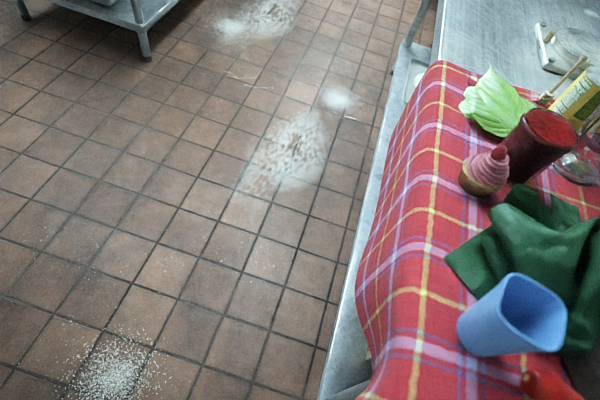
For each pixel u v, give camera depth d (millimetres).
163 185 1406
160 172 1436
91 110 1547
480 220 523
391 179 733
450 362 397
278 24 2170
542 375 378
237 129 1639
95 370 1028
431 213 509
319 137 1705
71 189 1326
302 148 1647
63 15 1858
